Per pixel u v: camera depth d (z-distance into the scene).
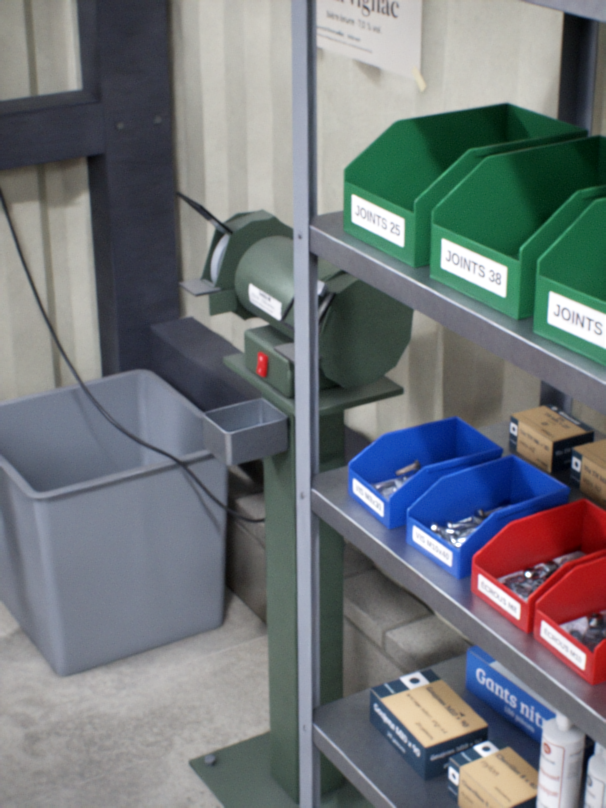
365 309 2.239
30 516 2.988
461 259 1.605
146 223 3.405
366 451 1.952
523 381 2.474
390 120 2.642
